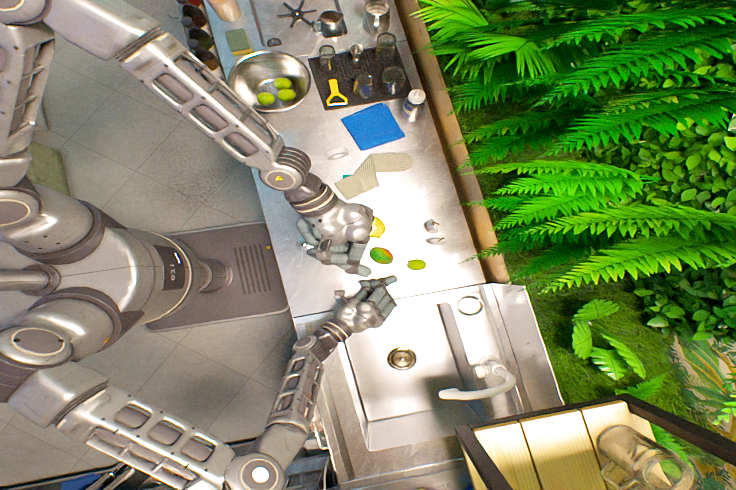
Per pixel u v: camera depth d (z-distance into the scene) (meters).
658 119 0.641
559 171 0.973
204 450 0.812
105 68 2.392
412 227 1.489
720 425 1.123
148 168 2.340
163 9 2.439
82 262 1.003
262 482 0.793
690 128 0.883
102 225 1.007
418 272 1.473
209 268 1.786
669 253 0.683
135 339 2.243
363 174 1.485
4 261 0.998
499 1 1.232
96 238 0.993
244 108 0.733
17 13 0.552
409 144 1.520
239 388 2.232
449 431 1.473
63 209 0.923
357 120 1.500
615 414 0.791
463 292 1.470
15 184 0.797
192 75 0.655
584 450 0.783
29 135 0.761
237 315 1.994
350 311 1.256
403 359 1.698
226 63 1.532
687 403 1.226
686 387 1.210
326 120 1.520
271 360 2.251
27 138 0.757
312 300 1.452
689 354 1.158
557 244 1.020
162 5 2.441
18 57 0.602
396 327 1.736
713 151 0.848
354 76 1.536
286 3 1.579
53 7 0.557
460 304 1.473
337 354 1.445
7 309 0.987
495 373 1.346
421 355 1.727
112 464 2.175
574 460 0.780
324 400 1.419
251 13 1.555
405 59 1.553
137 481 1.993
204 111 0.683
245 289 2.008
